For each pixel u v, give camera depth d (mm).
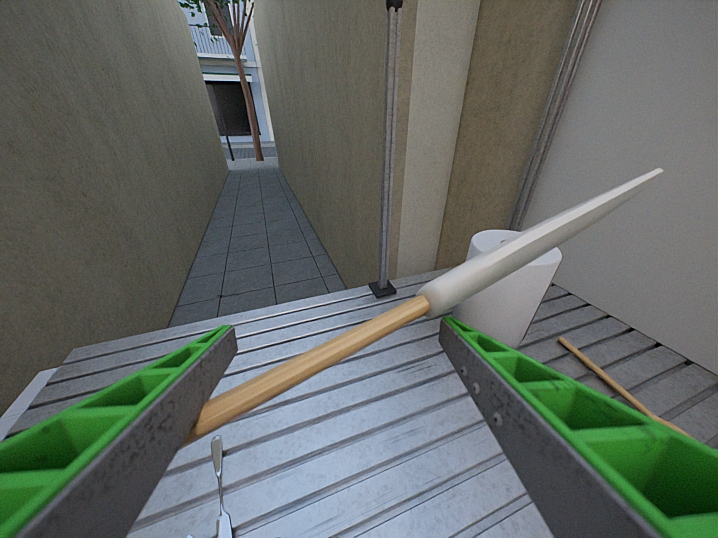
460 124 959
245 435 379
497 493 319
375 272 1310
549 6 620
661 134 467
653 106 470
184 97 3412
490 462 357
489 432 380
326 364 82
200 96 4615
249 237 2875
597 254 599
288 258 2443
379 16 799
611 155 540
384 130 484
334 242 2105
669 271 491
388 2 384
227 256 2492
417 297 92
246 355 506
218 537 285
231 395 76
